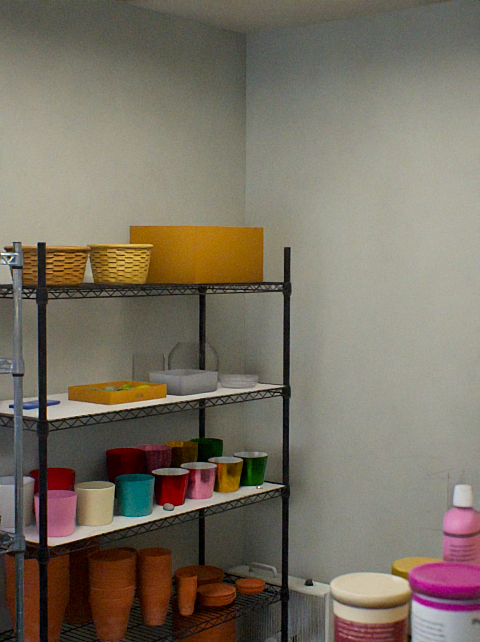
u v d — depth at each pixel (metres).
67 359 3.812
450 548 1.384
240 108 4.482
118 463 3.811
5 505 3.390
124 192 3.992
